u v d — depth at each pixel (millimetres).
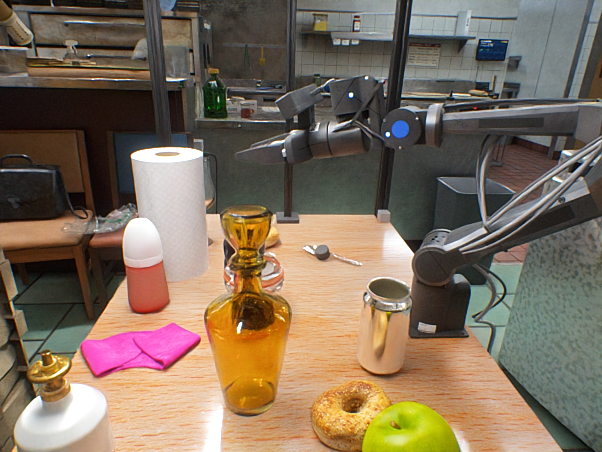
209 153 2385
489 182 2555
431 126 545
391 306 514
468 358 598
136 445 448
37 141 2119
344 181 2587
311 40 5283
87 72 1928
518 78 7208
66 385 392
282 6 5106
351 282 796
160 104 981
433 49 5422
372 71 5485
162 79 954
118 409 493
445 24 5329
